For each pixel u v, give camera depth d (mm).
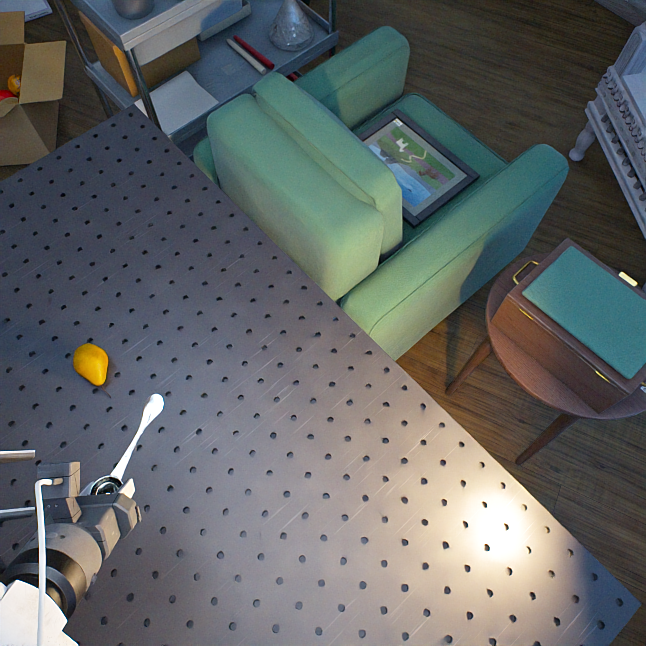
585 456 1859
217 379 1185
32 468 1111
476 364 1662
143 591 1021
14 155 2303
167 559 1043
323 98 1719
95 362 1145
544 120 2453
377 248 1378
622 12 2692
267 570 1035
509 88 2530
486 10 2735
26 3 2715
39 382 1183
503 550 1049
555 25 2691
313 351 1211
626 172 2016
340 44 2645
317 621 1001
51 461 1116
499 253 1751
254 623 1000
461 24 2697
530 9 2736
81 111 2473
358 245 1289
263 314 1248
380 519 1071
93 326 1236
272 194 1349
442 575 1032
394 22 2704
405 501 1096
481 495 1089
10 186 1390
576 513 1786
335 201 1302
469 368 1701
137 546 1052
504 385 1959
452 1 2762
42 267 1297
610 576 1032
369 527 1065
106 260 1305
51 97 2100
